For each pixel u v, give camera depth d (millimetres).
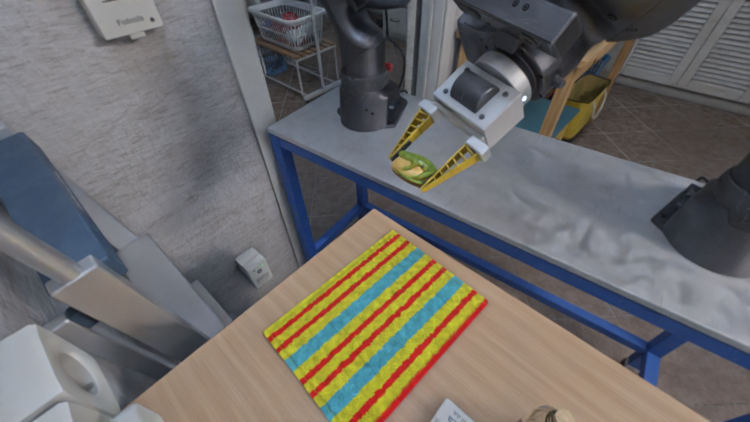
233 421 368
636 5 261
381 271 495
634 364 1106
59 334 368
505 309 453
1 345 224
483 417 366
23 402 199
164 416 373
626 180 735
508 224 653
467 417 349
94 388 254
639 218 657
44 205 423
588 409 369
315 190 1897
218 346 426
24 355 218
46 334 240
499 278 1251
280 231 1215
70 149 649
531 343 420
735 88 2273
